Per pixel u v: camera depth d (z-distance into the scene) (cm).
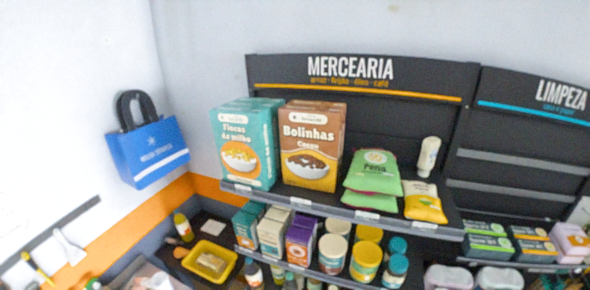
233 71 90.0
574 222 58.0
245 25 78.5
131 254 97.1
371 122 75.8
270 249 76.5
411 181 62.3
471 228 59.8
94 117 74.8
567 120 45.6
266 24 75.7
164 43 95.9
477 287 67.4
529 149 57.9
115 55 78.7
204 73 95.8
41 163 54.2
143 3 84.5
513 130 58.0
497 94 53.0
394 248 66.6
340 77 68.5
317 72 70.4
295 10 70.0
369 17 63.4
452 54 59.3
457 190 75.0
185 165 134.1
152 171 91.8
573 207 55.0
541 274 74.9
